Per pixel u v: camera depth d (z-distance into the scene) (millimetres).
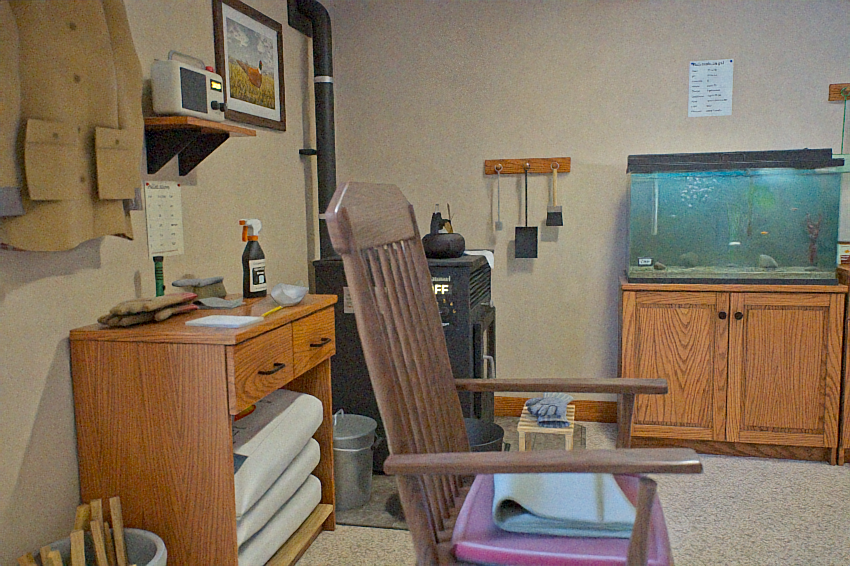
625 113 3241
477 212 3442
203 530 1684
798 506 2472
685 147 3202
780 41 3070
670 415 2934
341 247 1168
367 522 2373
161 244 2090
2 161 1391
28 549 1612
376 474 2786
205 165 2332
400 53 3436
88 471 1736
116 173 1694
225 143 2459
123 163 1717
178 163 2175
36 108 1481
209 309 1986
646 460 1105
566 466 1122
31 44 1452
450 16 3364
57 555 1501
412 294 1514
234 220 2525
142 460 1699
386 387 1207
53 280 1676
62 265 1704
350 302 2715
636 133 3241
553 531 1279
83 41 1600
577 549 1230
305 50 3144
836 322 2754
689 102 3174
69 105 1569
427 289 1627
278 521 1983
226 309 1981
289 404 2133
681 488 2635
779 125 3108
